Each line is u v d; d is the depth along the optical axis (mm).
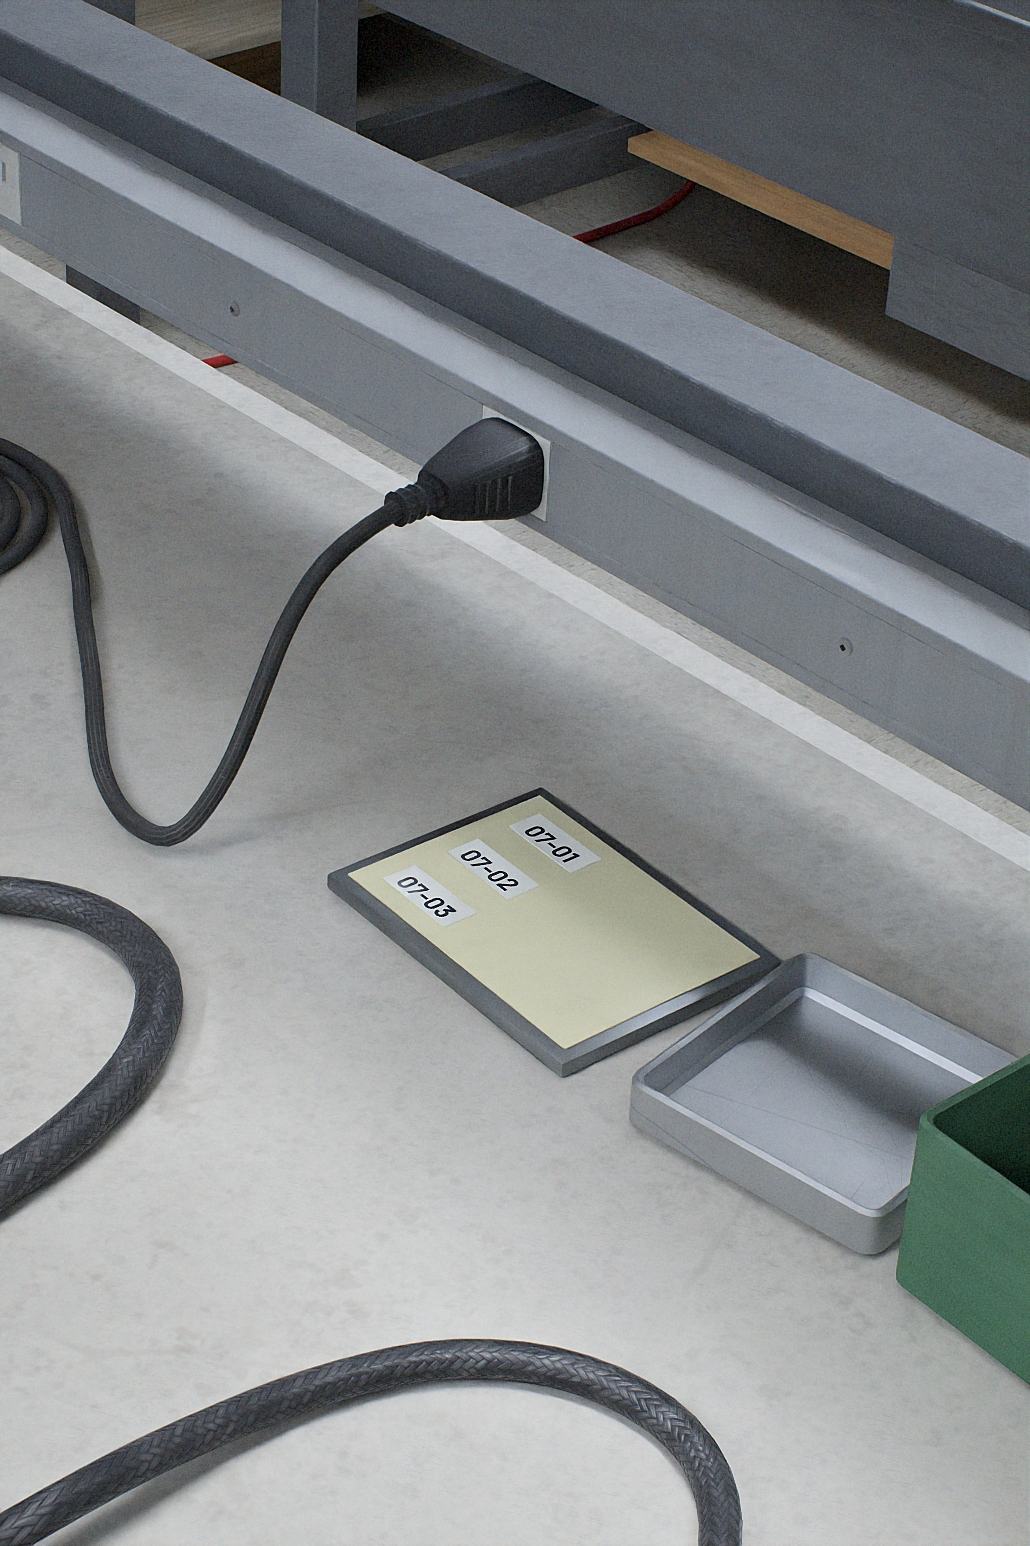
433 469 1029
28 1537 757
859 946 1003
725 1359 844
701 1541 779
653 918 999
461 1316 852
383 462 2831
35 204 1216
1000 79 866
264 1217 881
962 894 1030
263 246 1137
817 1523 796
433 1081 935
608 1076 942
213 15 3361
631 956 982
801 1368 842
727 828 1055
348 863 1027
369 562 1192
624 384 1048
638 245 3260
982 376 3044
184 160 1189
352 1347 840
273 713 1100
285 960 981
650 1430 814
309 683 1118
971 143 882
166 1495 792
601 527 1031
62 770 1063
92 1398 819
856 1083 939
